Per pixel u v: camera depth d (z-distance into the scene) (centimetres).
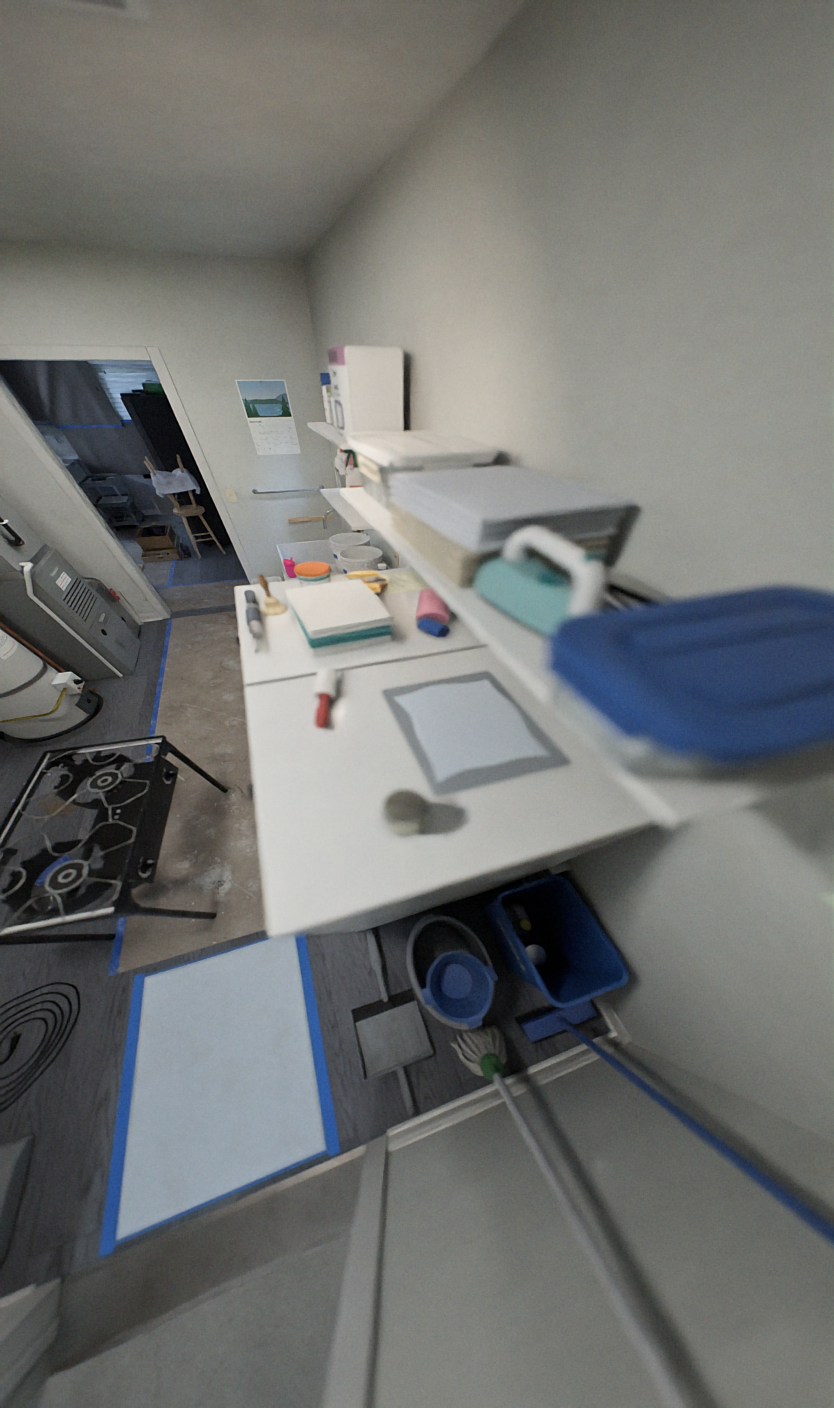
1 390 201.5
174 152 94.6
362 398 120.5
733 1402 40.6
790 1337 44.2
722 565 54.2
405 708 87.1
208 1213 104.4
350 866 60.3
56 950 150.8
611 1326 50.7
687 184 44.7
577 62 51.3
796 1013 65.8
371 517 95.1
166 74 69.0
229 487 270.5
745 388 45.7
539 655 50.3
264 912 161.6
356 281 139.3
